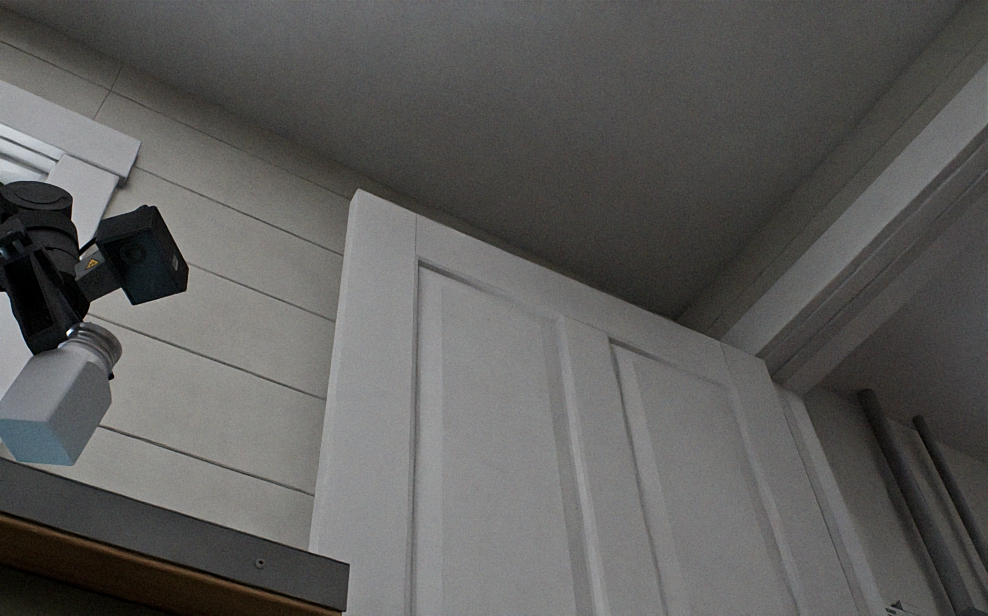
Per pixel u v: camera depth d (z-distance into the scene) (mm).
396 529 1163
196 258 1560
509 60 1860
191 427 1321
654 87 1908
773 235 2083
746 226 2131
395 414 1301
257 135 1897
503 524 1262
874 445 2388
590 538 1330
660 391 1675
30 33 1738
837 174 1970
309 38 1817
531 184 2039
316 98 1895
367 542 1128
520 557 1236
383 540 1141
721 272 2204
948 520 2322
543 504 1326
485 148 1980
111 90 1750
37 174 1542
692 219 2113
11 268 702
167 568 484
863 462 2295
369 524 1148
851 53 1878
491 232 2114
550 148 1986
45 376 651
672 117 1952
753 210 2105
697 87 1912
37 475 479
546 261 2160
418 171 2008
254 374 1453
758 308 1993
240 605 504
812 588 1490
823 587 1506
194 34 1804
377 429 1265
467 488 1275
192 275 1528
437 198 2052
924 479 2406
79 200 1483
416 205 2031
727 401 1777
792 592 1476
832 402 2431
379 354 1371
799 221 2022
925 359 2412
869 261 1799
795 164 2034
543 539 1279
